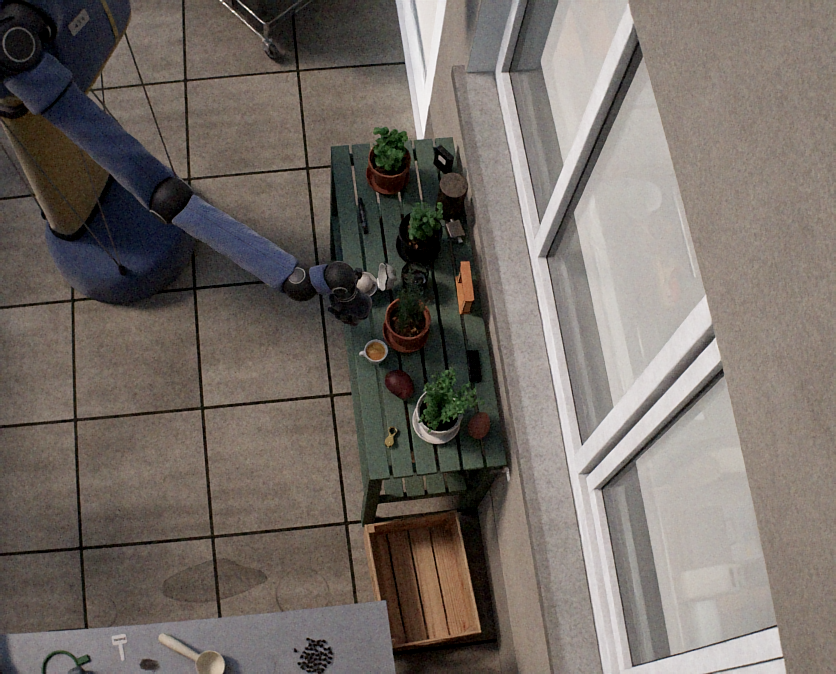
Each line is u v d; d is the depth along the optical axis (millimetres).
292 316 3832
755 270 1311
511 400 2735
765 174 1254
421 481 3284
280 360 3767
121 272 3625
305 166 4058
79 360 3703
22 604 3374
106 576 3438
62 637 2581
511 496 3024
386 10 4361
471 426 2933
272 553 3518
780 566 1302
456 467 2939
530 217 2855
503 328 2805
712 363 1744
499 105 3058
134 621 3392
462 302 3117
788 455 1261
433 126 3803
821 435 1171
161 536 3505
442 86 3526
